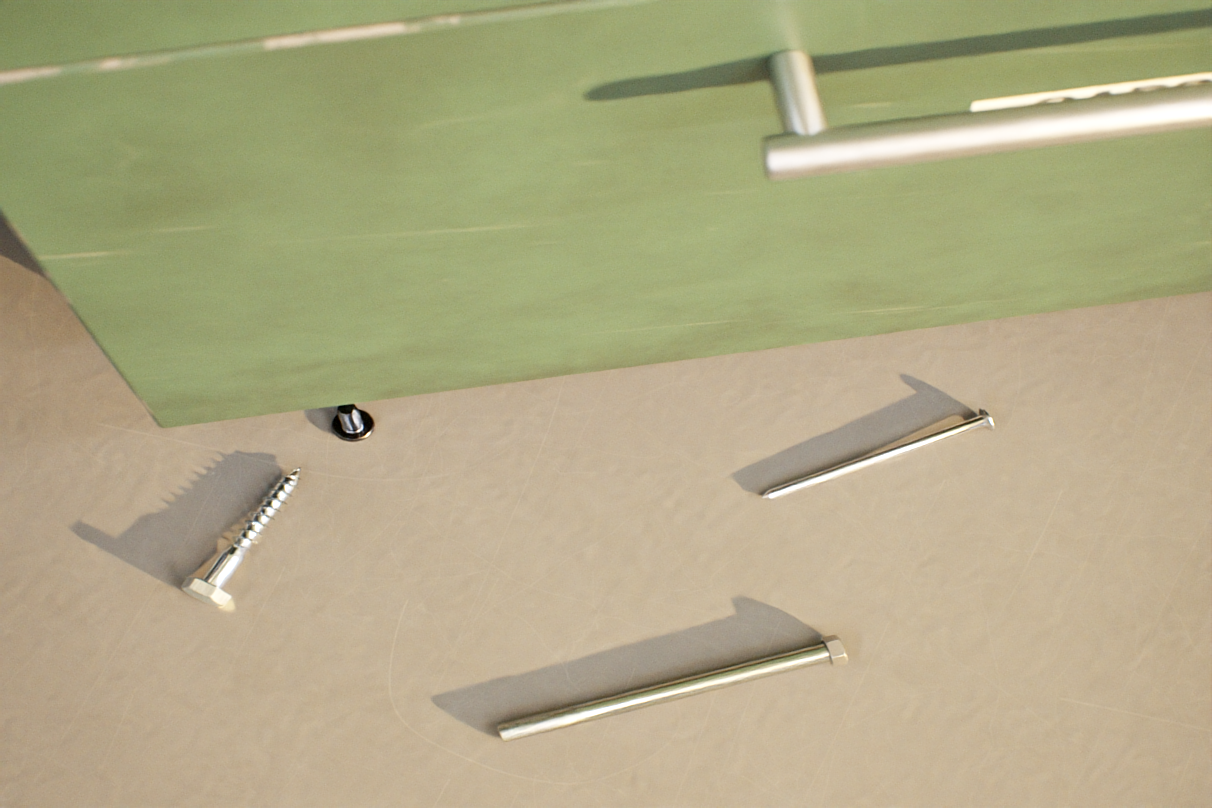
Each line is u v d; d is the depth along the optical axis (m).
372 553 0.972
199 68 0.565
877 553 0.975
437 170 0.660
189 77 0.570
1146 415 0.995
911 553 0.975
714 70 0.615
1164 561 0.976
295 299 0.760
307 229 0.694
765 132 0.668
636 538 0.975
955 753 0.950
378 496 0.979
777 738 0.951
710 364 0.999
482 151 0.650
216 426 0.987
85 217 0.656
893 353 1.001
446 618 0.964
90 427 0.986
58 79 0.559
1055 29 0.621
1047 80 0.658
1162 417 0.994
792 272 0.812
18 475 0.980
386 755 0.947
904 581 0.971
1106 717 0.956
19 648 0.958
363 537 0.974
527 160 0.662
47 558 0.969
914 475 0.985
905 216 0.766
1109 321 1.007
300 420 0.989
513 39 0.576
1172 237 0.837
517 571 0.970
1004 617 0.967
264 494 0.979
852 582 0.971
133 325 0.762
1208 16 0.627
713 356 1.000
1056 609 0.969
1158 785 0.947
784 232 0.765
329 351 0.826
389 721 0.951
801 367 0.999
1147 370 1.001
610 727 0.951
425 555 0.972
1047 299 0.897
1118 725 0.955
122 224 0.666
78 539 0.972
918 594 0.970
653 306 0.829
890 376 0.998
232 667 0.957
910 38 0.612
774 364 0.999
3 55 0.541
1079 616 0.968
